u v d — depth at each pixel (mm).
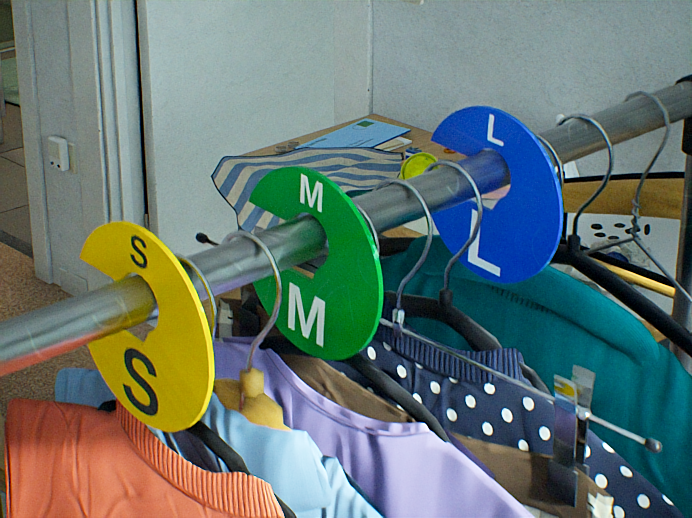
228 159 2985
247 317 1101
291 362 1076
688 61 2662
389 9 3145
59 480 1019
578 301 1021
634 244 2555
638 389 1014
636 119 1090
